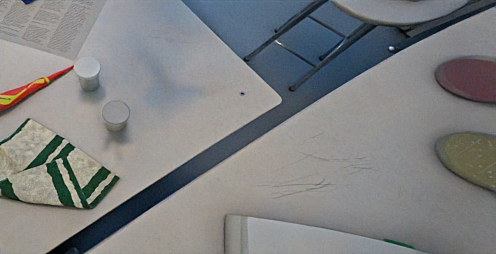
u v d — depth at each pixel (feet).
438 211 1.797
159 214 1.719
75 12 2.178
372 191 1.809
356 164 1.858
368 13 3.360
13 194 1.678
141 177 1.786
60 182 1.724
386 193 1.809
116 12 2.192
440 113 1.996
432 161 1.889
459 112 2.003
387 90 2.040
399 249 1.419
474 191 1.845
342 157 1.870
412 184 1.837
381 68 2.097
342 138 1.912
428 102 2.019
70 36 2.106
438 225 1.773
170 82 2.007
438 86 2.061
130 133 1.877
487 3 4.759
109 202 1.732
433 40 2.182
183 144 1.864
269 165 1.836
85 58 1.760
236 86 2.015
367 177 1.835
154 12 2.201
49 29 2.120
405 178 1.846
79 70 1.731
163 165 1.815
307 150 1.876
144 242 1.666
